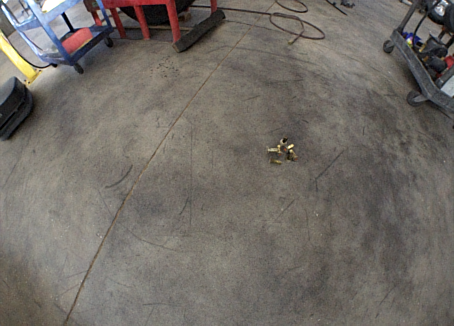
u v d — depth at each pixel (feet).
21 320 1.253
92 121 2.772
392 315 1.261
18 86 2.664
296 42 3.576
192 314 1.558
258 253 1.838
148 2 2.835
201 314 1.558
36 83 3.740
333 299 1.514
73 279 1.669
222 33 3.772
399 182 2.048
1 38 2.396
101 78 3.313
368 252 1.698
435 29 6.613
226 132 2.520
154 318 1.526
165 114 2.714
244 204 2.088
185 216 2.052
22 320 1.257
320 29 3.870
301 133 2.473
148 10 3.762
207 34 3.777
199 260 1.831
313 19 4.301
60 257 1.786
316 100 2.748
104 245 1.895
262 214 2.027
